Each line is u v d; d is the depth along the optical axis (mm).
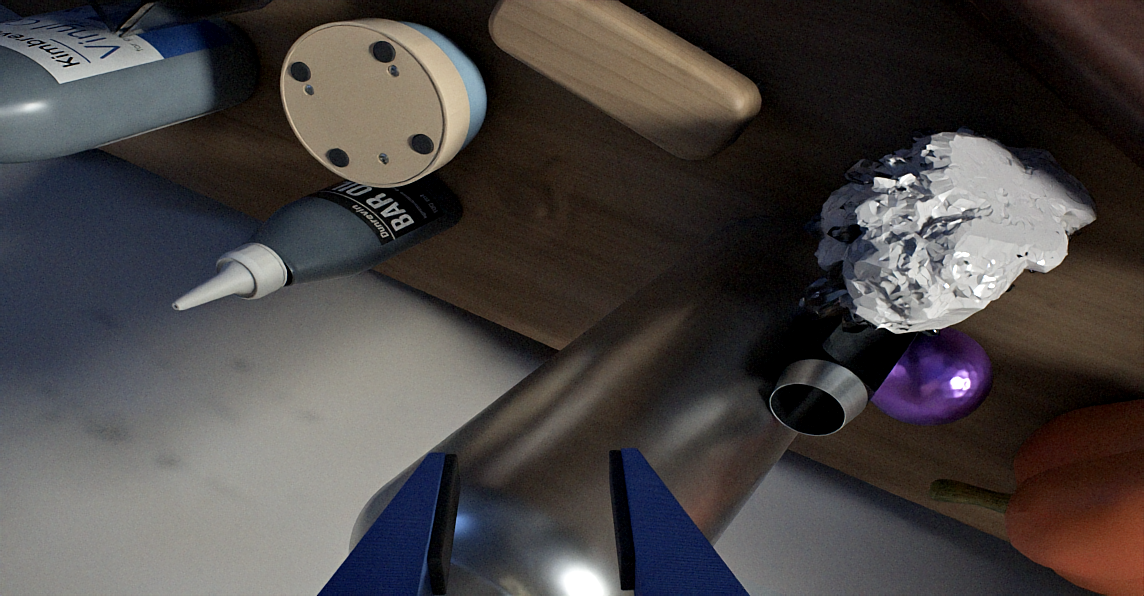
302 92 376
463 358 503
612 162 387
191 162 503
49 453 393
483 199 427
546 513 211
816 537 436
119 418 419
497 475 219
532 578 204
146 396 434
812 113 340
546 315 444
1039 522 299
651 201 388
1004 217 258
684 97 322
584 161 393
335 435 437
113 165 605
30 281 489
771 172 358
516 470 221
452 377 488
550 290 436
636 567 144
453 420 460
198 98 420
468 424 252
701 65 318
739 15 334
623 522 154
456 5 383
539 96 387
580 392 251
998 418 366
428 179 427
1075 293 329
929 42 309
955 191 257
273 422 436
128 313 482
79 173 589
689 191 378
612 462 171
